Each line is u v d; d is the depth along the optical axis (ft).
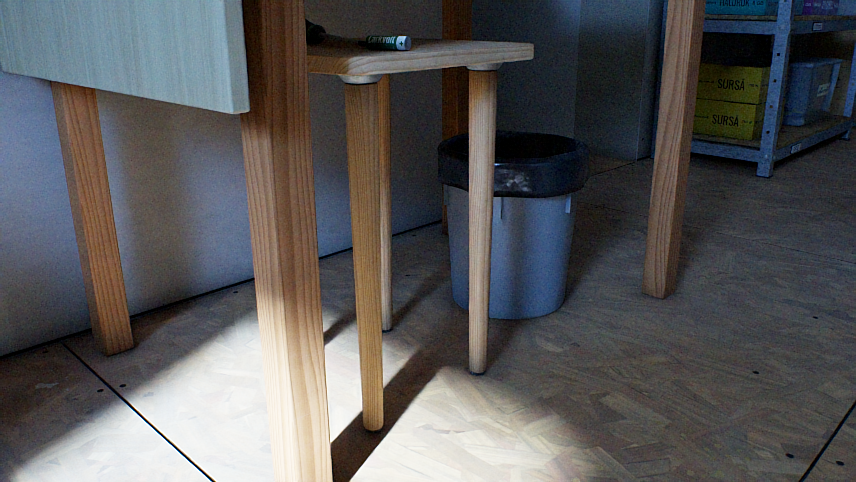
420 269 4.524
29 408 2.961
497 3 8.340
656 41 7.288
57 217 3.414
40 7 2.481
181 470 2.572
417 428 2.834
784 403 2.975
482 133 2.854
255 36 1.838
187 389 3.122
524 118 8.464
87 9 2.179
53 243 3.428
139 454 2.663
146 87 2.000
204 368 3.304
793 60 7.949
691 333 3.625
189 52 1.775
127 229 3.689
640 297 4.075
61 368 3.296
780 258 4.676
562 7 7.734
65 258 3.486
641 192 6.317
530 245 3.638
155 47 1.903
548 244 3.674
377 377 2.720
